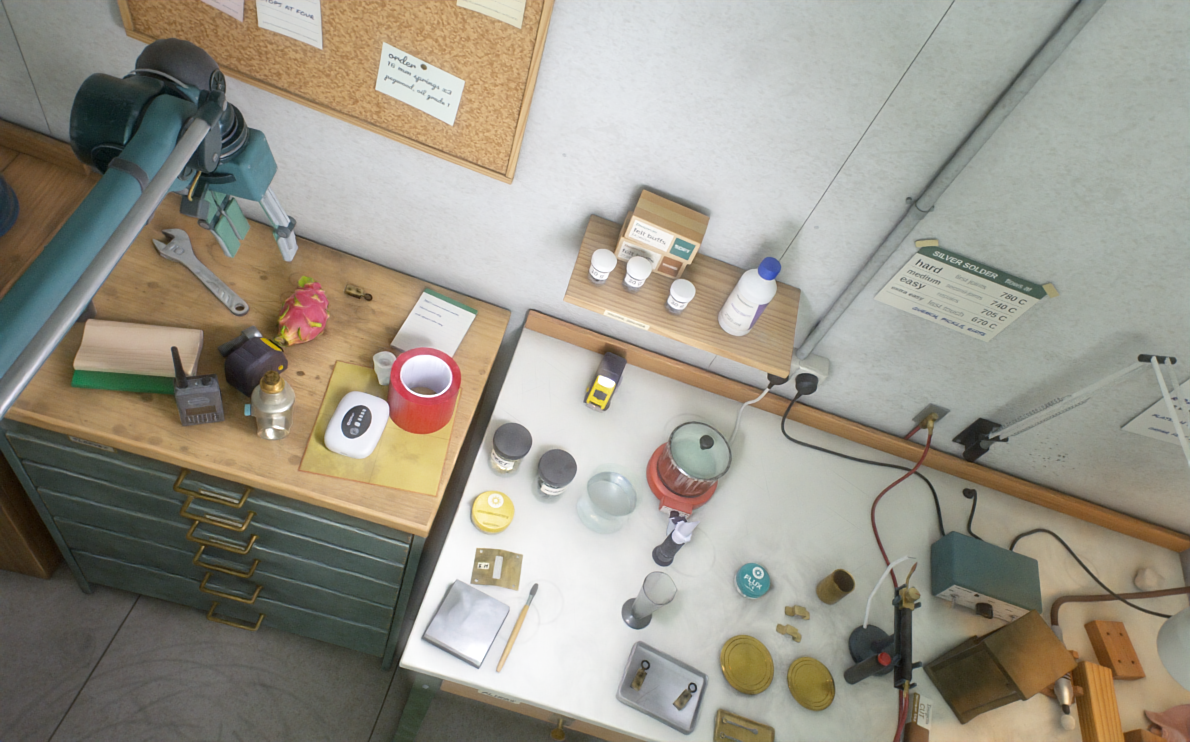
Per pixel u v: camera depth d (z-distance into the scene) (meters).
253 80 1.429
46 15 1.450
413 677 2.239
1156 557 1.883
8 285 1.538
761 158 1.353
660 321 1.429
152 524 1.748
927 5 1.131
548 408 1.682
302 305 1.550
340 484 1.478
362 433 1.490
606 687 1.441
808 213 1.418
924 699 1.556
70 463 1.589
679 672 1.481
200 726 2.080
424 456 1.541
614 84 1.305
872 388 1.727
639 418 1.725
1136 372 1.439
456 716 2.219
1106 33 1.121
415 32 1.298
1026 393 1.650
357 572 1.750
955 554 1.660
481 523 1.495
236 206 1.357
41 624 2.111
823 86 1.240
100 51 1.481
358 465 1.502
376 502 1.478
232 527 1.591
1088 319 1.480
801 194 1.391
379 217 1.637
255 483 1.456
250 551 1.768
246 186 1.206
